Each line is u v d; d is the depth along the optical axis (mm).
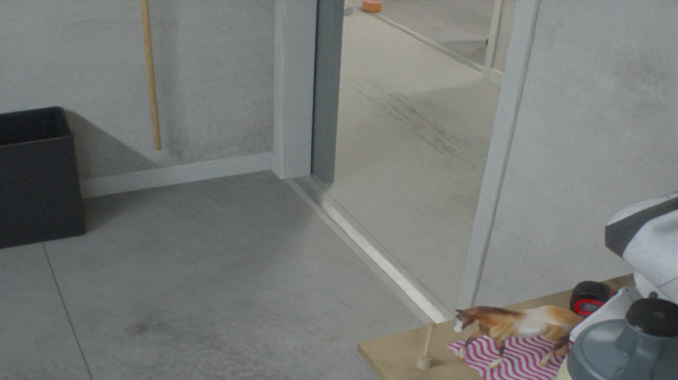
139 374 2063
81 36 2513
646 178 1369
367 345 1198
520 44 1563
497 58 4074
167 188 2989
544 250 1698
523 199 1720
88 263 2519
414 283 2499
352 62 4356
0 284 2390
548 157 1605
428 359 1140
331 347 2203
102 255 2564
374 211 2895
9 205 2466
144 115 2793
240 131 3001
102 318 2270
